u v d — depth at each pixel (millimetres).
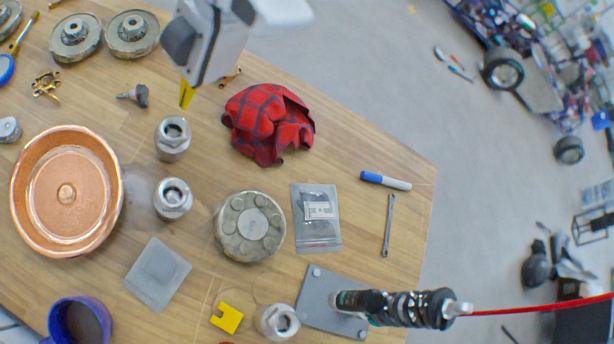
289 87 634
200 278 460
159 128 421
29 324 315
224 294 467
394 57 2262
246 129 532
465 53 2841
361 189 630
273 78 625
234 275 483
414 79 2280
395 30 2398
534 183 2746
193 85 328
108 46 472
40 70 427
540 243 2425
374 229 615
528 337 2089
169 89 528
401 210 658
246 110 543
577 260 2614
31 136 397
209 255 477
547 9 6215
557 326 1975
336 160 626
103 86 477
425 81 2336
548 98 2884
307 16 265
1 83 372
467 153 2297
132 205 448
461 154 2256
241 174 539
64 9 473
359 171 641
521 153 2770
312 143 601
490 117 2654
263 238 474
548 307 543
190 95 383
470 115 2488
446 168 2126
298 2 261
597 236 3675
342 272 560
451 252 1917
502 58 2513
